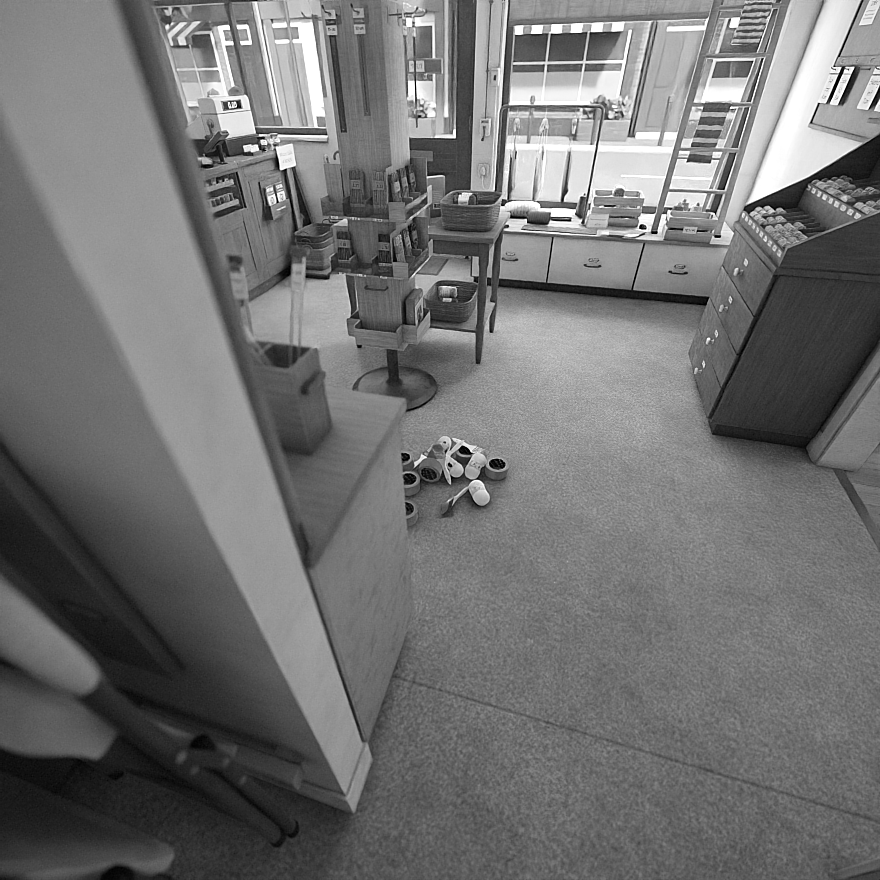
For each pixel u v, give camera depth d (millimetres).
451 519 1799
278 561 564
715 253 3129
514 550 1680
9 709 458
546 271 3514
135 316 319
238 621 556
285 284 3829
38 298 302
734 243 2197
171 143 323
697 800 1100
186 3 3759
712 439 2168
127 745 509
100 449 398
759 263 1866
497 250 2732
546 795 1111
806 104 2725
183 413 376
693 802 1097
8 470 449
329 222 4187
